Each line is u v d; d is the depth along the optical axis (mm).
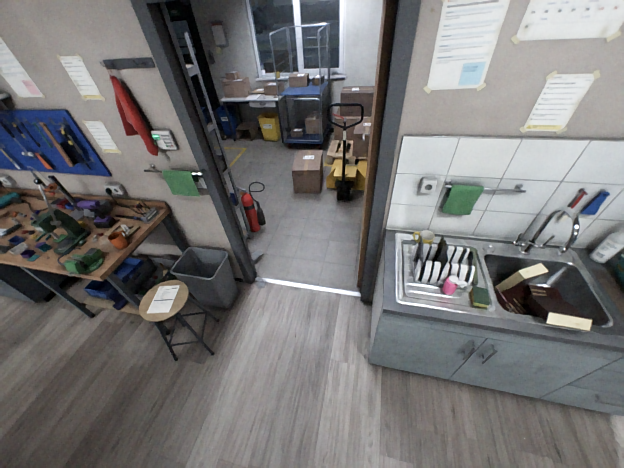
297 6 3897
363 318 2176
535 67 958
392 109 1161
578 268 1321
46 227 1582
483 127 1134
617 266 1241
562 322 1081
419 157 1281
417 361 1621
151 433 1705
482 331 1236
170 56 1252
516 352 1294
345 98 4028
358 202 3339
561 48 908
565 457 1471
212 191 1778
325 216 3186
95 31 1230
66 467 1610
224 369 1963
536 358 1290
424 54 1006
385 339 1517
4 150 1973
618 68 909
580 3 826
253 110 5100
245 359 2005
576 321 1063
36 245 1785
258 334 2145
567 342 1098
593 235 1355
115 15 1162
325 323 2170
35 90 1540
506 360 1368
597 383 1320
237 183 3910
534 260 1393
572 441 1518
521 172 1219
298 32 4117
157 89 1361
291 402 1772
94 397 1891
